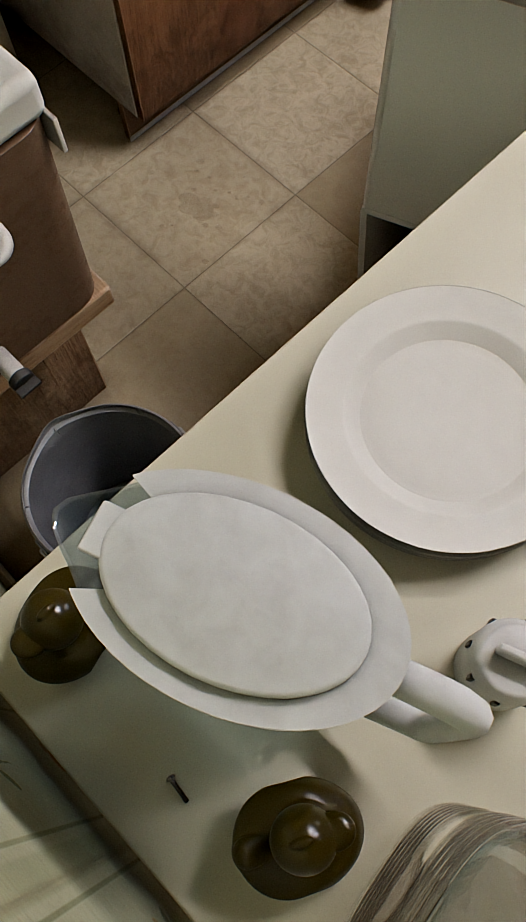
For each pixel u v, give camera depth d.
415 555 0.630
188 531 0.402
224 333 1.565
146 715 0.611
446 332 0.679
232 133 1.722
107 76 1.586
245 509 0.405
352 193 1.664
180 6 1.464
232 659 0.381
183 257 1.624
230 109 1.743
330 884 0.542
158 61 1.521
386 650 0.387
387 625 0.391
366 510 0.620
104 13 1.417
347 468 0.634
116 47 1.472
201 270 1.612
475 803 0.585
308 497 0.665
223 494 0.415
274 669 0.379
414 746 0.599
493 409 0.659
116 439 1.326
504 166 0.768
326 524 0.409
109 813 0.589
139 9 1.400
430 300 0.680
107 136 1.728
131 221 1.655
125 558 0.399
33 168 0.846
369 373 0.670
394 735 0.602
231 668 0.380
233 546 0.398
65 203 0.941
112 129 1.734
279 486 0.669
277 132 1.720
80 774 0.599
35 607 0.557
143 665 0.388
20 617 0.565
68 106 1.758
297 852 0.502
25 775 0.554
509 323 0.672
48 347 1.113
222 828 0.584
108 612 0.397
